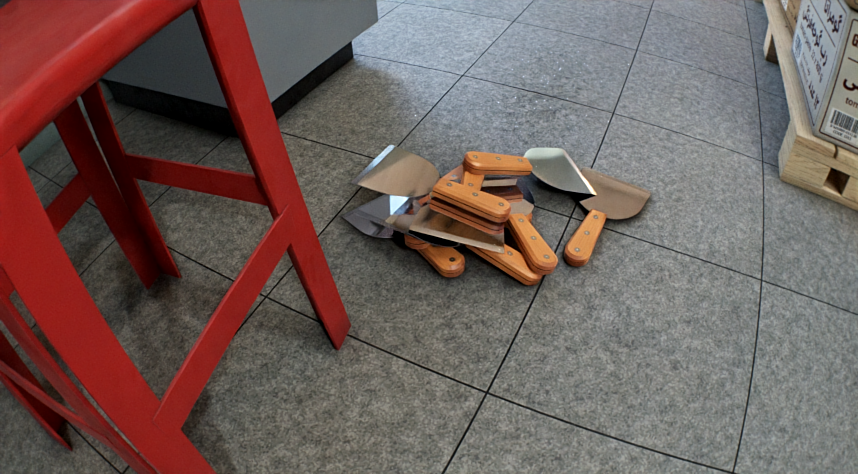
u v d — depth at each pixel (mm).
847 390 503
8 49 253
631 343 606
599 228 720
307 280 529
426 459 524
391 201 752
